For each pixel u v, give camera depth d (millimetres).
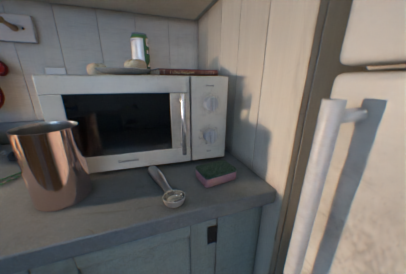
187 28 810
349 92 218
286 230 455
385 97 186
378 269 208
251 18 453
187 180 462
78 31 684
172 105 472
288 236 467
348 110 194
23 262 273
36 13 631
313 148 206
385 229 198
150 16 749
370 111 200
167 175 485
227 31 573
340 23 313
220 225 453
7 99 676
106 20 703
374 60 195
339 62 340
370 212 209
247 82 497
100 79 406
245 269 551
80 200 378
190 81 470
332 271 263
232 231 475
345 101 179
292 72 351
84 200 384
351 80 215
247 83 498
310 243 295
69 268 344
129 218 335
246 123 523
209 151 549
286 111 375
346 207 235
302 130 366
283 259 494
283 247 475
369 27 193
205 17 730
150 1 615
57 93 391
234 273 537
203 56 795
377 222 204
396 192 186
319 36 307
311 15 302
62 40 677
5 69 577
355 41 207
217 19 631
